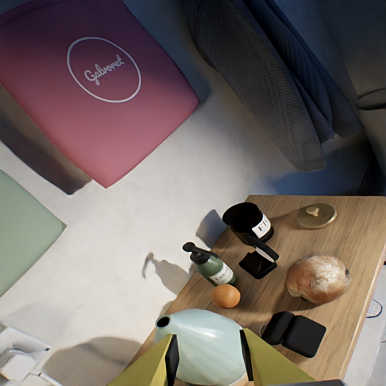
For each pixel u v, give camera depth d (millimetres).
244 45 717
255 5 682
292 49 735
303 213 741
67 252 549
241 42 714
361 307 531
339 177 1342
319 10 1253
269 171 978
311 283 553
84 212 571
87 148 493
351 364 629
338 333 513
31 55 434
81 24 483
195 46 739
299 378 107
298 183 1100
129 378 118
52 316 527
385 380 715
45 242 442
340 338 505
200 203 773
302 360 502
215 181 810
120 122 525
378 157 1487
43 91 449
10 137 488
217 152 816
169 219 706
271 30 710
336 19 1275
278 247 710
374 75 1398
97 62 504
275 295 618
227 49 722
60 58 464
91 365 572
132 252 640
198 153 770
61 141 470
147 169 667
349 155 1424
